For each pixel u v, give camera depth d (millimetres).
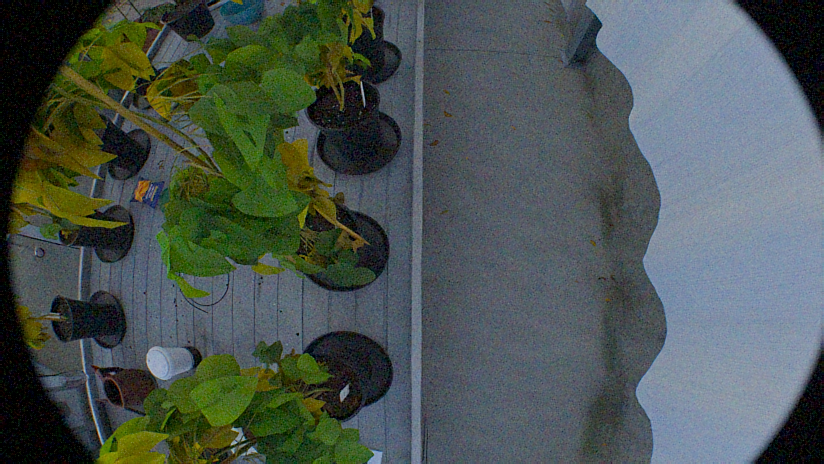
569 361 1547
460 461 1458
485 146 1750
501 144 1751
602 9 1197
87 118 173
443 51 1875
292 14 369
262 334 857
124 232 903
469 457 1462
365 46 833
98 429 733
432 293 1619
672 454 787
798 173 443
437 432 1493
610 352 1549
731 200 705
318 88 697
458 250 1654
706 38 588
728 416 536
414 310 822
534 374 1540
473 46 1882
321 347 847
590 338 1565
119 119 975
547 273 1628
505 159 1735
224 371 267
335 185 932
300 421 300
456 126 1773
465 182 1714
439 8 1959
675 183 991
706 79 647
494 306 1604
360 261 812
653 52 953
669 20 786
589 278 1620
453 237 1665
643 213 1414
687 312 903
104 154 199
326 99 748
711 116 706
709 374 709
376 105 716
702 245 765
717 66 581
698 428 649
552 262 1637
